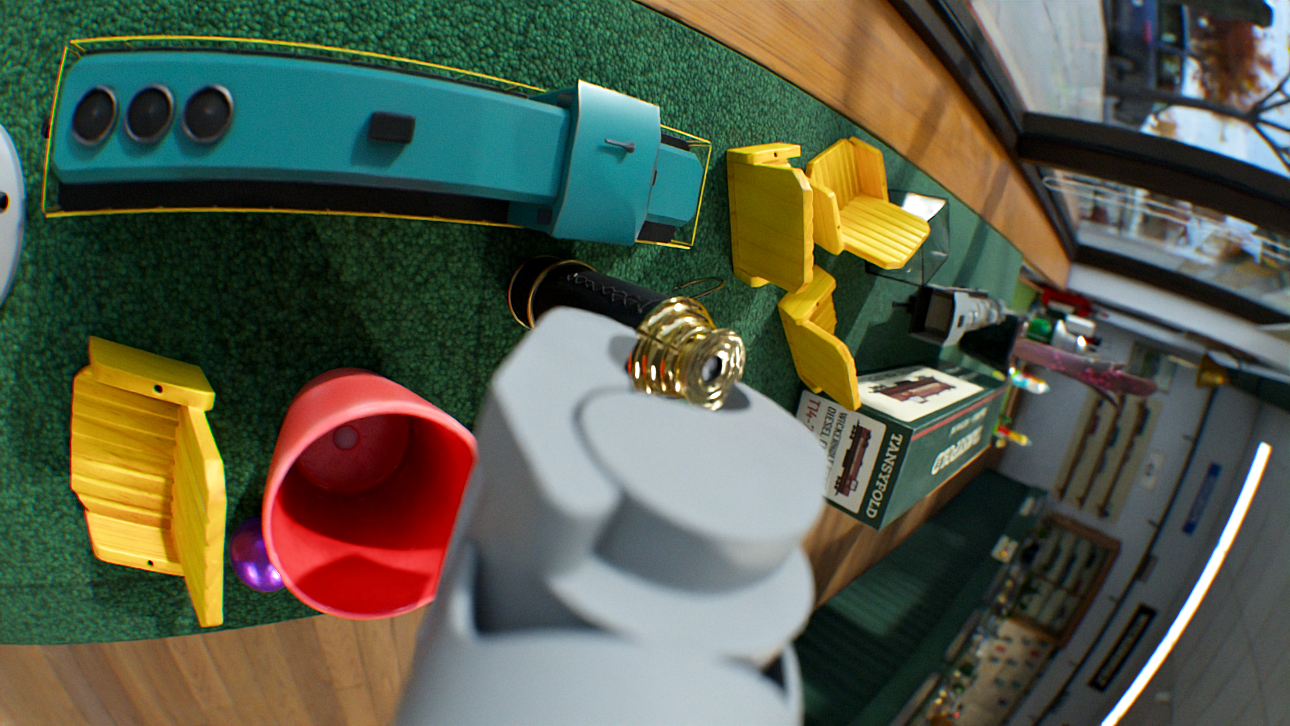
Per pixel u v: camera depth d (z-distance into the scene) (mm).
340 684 862
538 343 103
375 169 155
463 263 276
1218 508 3816
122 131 87
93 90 73
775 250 366
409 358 271
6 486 103
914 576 2920
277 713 757
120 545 147
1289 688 1101
